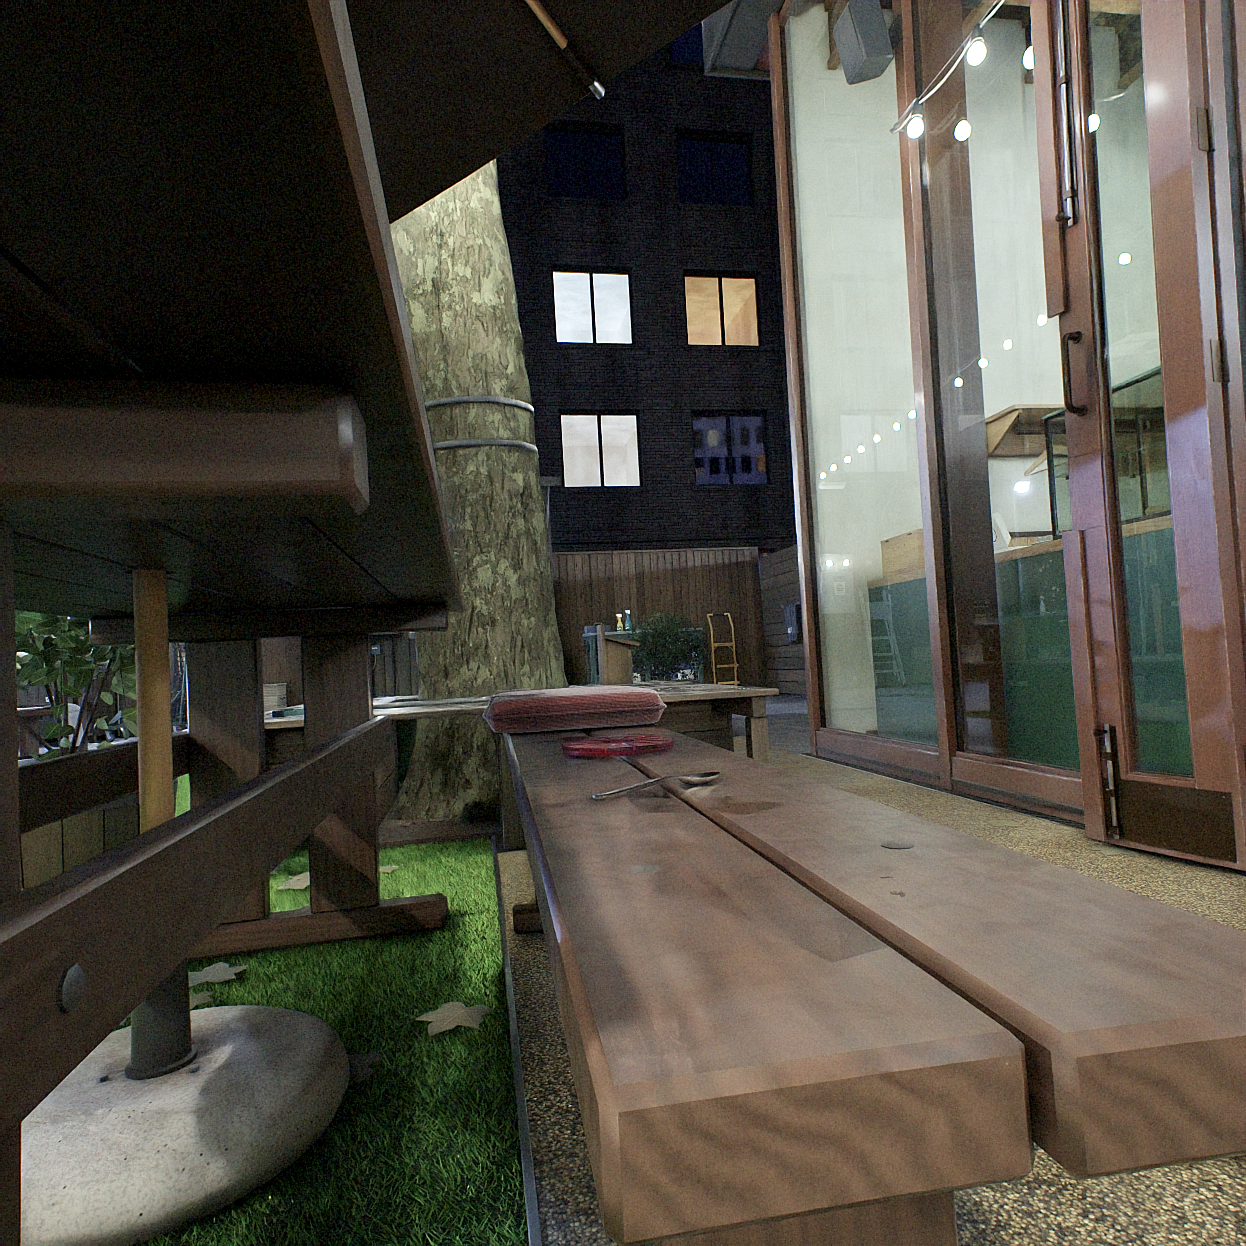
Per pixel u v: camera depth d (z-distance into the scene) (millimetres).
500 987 1462
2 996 347
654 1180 234
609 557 10475
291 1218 887
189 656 1723
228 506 420
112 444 382
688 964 326
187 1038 1055
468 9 1785
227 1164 900
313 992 1512
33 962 370
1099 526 2167
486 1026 1324
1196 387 1935
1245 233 1970
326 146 233
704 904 403
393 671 9775
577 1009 300
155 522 764
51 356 369
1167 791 2029
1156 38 2007
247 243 282
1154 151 2014
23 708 6045
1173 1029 262
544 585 3297
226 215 264
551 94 1933
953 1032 259
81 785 1259
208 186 249
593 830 592
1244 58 1986
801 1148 241
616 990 305
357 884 1764
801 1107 242
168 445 387
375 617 1787
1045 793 2624
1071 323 2224
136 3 183
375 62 1940
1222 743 1910
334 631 1770
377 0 1803
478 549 3119
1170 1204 832
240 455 392
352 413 413
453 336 3128
